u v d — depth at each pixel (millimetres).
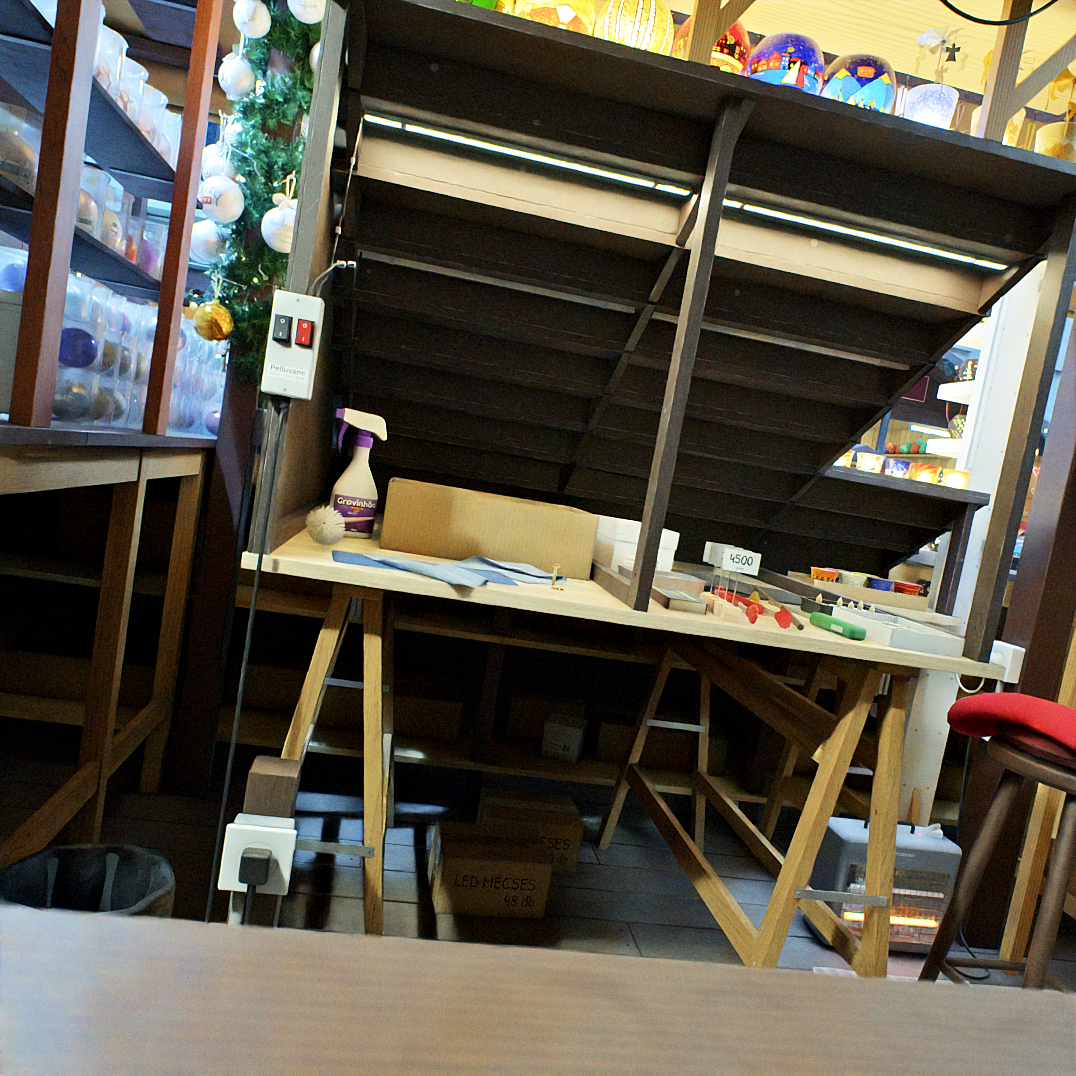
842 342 1612
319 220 1147
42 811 1447
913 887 1989
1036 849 1980
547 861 1887
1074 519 2019
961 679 2824
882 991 198
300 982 165
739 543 2386
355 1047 150
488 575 1343
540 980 179
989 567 1349
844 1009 188
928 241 1410
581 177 1390
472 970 179
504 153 1346
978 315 1523
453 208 1429
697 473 2097
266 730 2365
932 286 1499
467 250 1493
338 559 1236
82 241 1253
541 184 1382
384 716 2181
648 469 2078
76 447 1313
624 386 1804
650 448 2073
